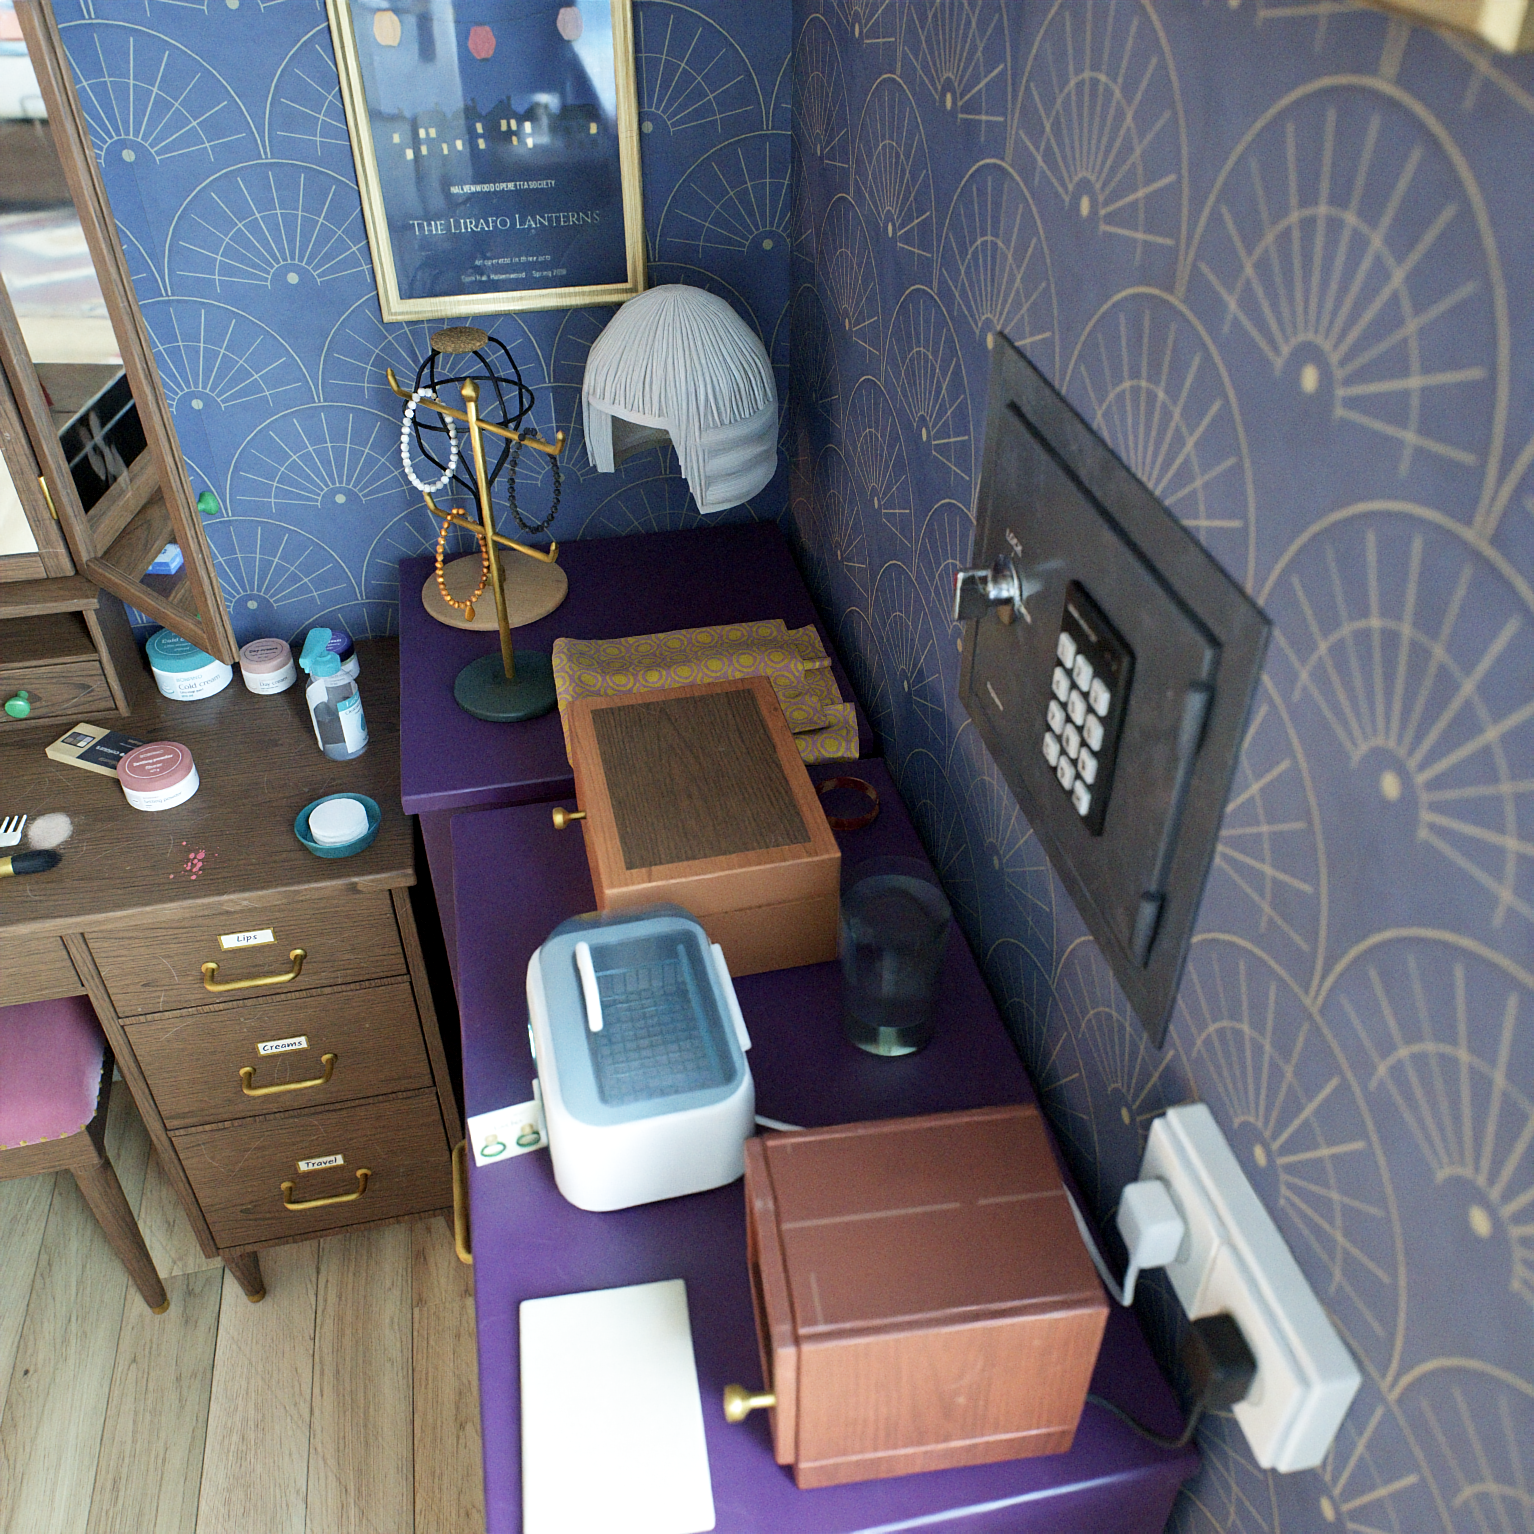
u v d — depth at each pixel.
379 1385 1.782
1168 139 0.728
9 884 1.423
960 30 0.997
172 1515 1.660
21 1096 1.578
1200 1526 0.928
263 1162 1.679
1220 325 0.700
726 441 1.455
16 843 1.469
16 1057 1.619
